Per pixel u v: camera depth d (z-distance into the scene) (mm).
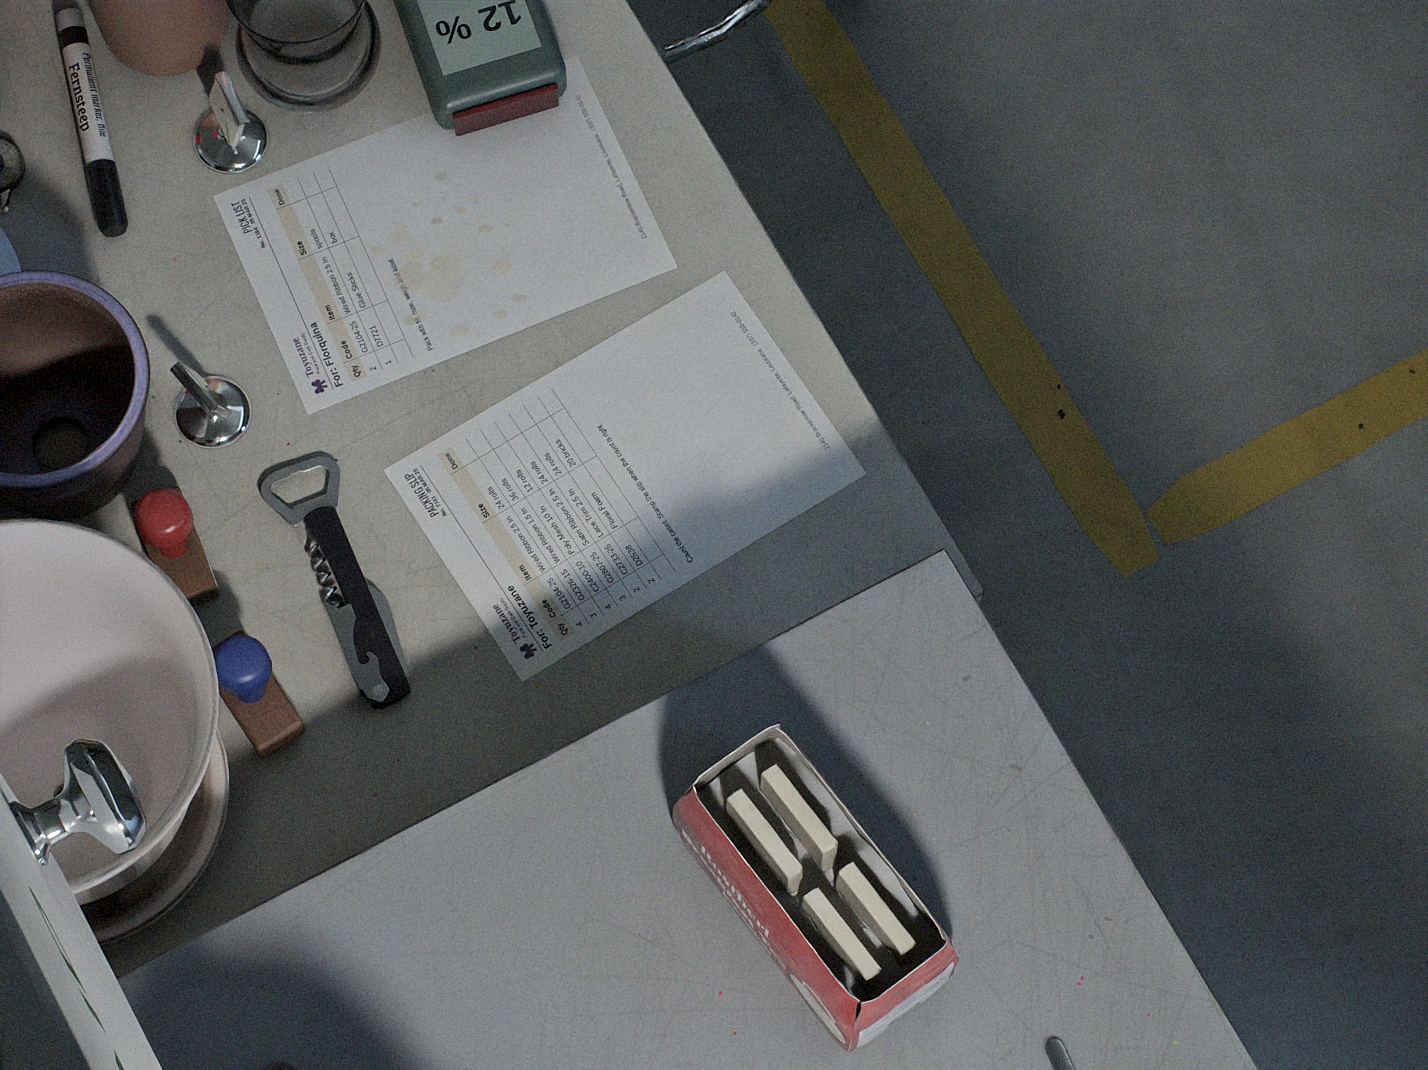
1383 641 2706
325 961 1698
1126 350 2779
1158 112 2846
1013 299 2792
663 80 2005
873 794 1729
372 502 1922
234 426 1929
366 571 1909
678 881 1714
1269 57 2863
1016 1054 1689
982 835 1723
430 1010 1692
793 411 1942
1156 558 2724
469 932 1704
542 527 1918
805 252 2802
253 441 1932
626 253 1971
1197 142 2838
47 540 1738
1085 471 2746
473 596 1905
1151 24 2871
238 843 1860
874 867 1673
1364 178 2830
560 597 1906
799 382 1948
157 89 1999
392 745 1879
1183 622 2709
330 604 1889
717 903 1710
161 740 1844
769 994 1697
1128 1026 1694
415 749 1878
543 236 1973
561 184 1984
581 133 1994
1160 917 1711
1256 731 2682
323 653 1894
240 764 1874
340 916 1706
